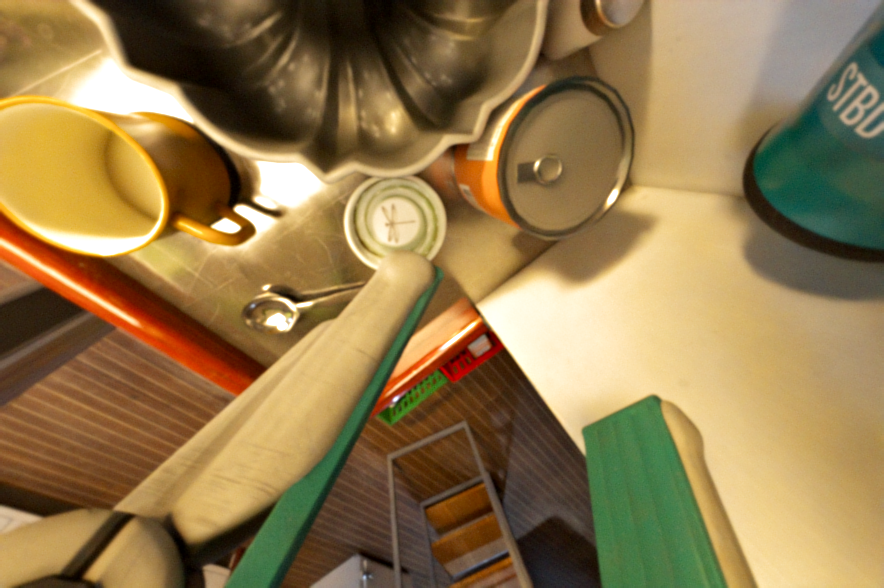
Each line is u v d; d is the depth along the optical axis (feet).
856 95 0.332
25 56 0.657
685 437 0.209
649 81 0.813
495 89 0.656
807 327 0.527
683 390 0.571
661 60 0.751
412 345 1.205
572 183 0.677
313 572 6.603
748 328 0.579
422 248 1.005
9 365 1.627
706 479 0.192
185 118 0.761
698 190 0.906
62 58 0.671
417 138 0.770
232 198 0.834
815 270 0.580
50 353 1.829
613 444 0.241
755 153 0.495
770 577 0.376
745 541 0.406
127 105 0.726
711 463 0.479
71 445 4.118
